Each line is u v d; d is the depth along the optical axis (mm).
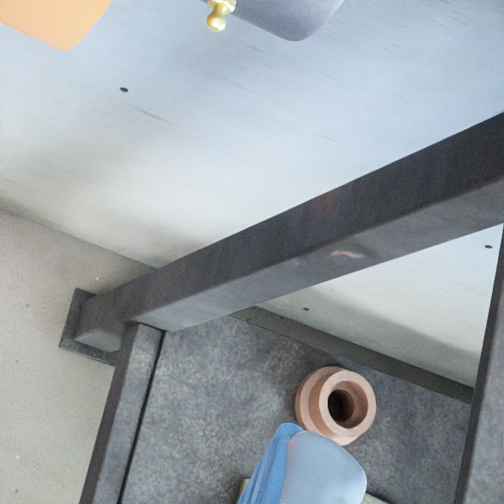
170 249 1424
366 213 880
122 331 1339
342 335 1592
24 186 1337
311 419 1324
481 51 839
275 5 395
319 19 398
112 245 1463
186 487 1261
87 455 1428
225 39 913
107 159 1202
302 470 149
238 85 981
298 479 147
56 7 359
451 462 1414
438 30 827
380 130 996
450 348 1532
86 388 1444
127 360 1267
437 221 827
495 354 596
